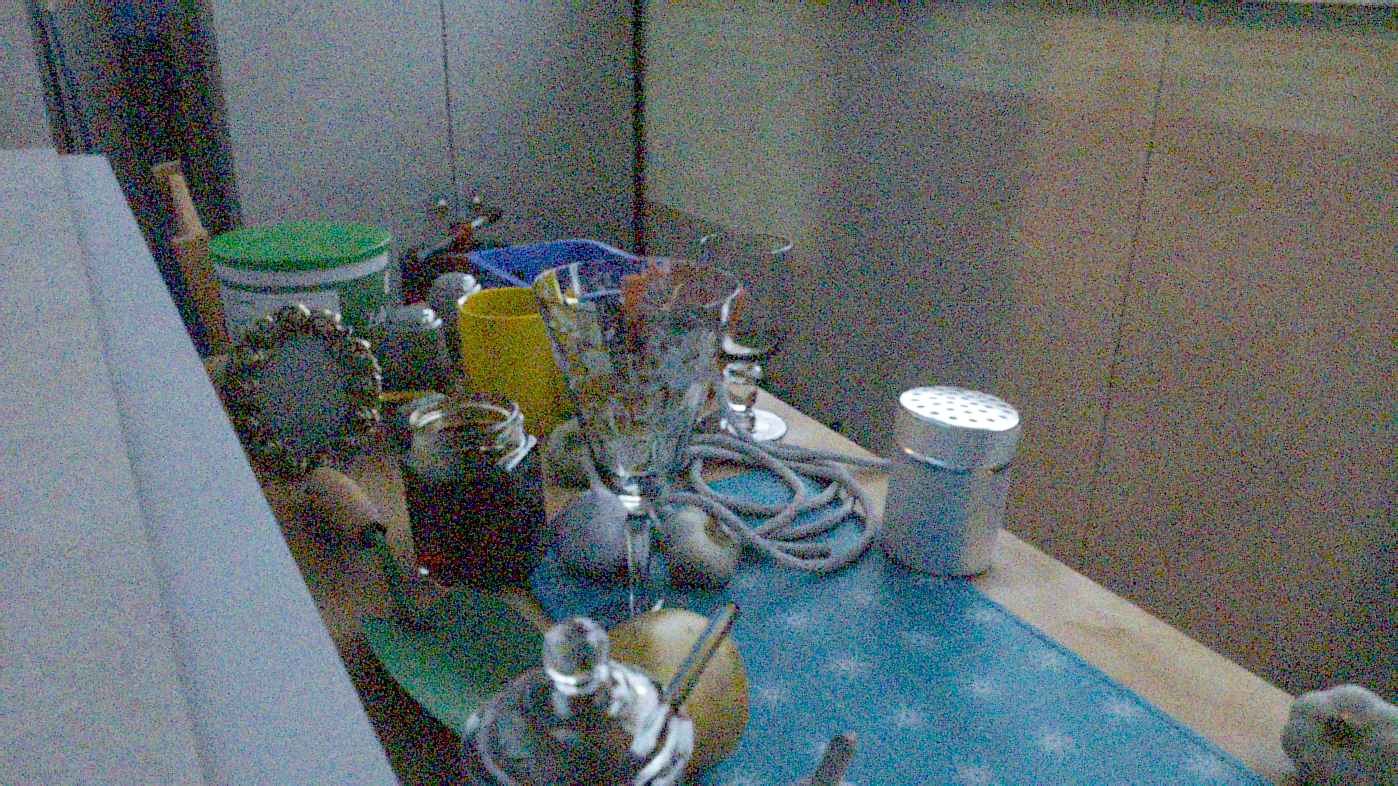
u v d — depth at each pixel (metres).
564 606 0.590
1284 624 1.457
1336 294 1.317
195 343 2.655
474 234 2.625
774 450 0.766
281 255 0.830
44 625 0.376
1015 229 1.744
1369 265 1.277
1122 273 1.581
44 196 1.049
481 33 2.476
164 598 0.410
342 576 0.620
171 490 0.495
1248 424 1.450
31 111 2.106
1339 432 1.344
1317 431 1.369
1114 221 1.577
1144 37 1.481
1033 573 0.637
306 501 0.705
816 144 2.157
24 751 0.317
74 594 0.395
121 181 2.460
